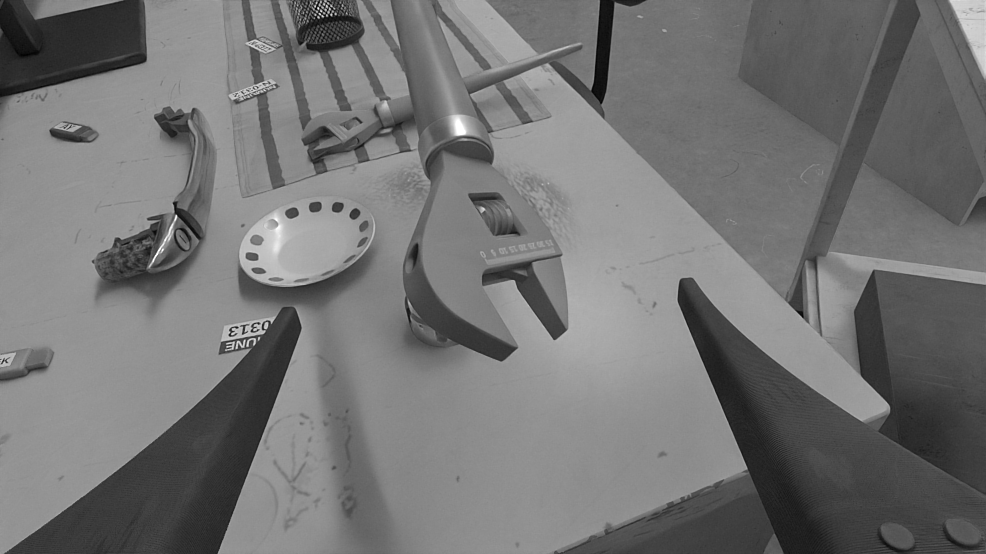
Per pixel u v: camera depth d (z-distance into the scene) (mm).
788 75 1855
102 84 711
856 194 1594
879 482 96
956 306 904
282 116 619
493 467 326
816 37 1711
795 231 1512
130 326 424
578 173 509
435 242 171
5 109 685
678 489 309
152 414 369
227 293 440
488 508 310
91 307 441
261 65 711
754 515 412
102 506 104
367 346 393
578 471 320
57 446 358
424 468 329
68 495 334
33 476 345
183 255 448
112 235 500
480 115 589
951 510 91
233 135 600
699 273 416
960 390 804
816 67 1744
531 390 359
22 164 594
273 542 306
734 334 134
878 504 93
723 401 129
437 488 320
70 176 571
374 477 327
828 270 1113
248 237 459
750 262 1449
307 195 518
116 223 512
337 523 311
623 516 301
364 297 425
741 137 1823
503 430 341
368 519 311
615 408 346
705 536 403
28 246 499
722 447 323
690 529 384
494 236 194
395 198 505
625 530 303
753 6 1908
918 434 765
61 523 101
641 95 2047
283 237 471
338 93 645
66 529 100
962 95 569
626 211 469
